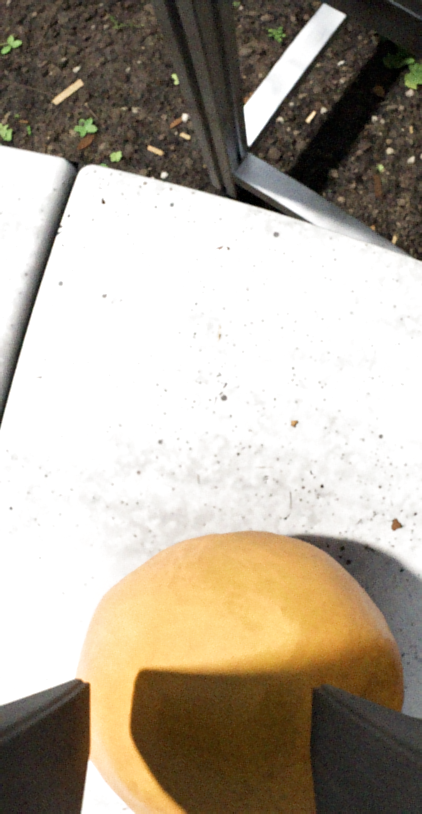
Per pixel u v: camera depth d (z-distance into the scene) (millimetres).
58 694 78
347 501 160
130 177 160
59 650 170
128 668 106
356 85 857
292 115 864
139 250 160
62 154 896
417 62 847
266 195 744
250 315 159
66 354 163
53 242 170
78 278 162
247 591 110
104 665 111
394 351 157
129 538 165
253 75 865
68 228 161
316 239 156
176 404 162
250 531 137
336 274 157
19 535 168
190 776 95
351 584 123
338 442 159
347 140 865
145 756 98
